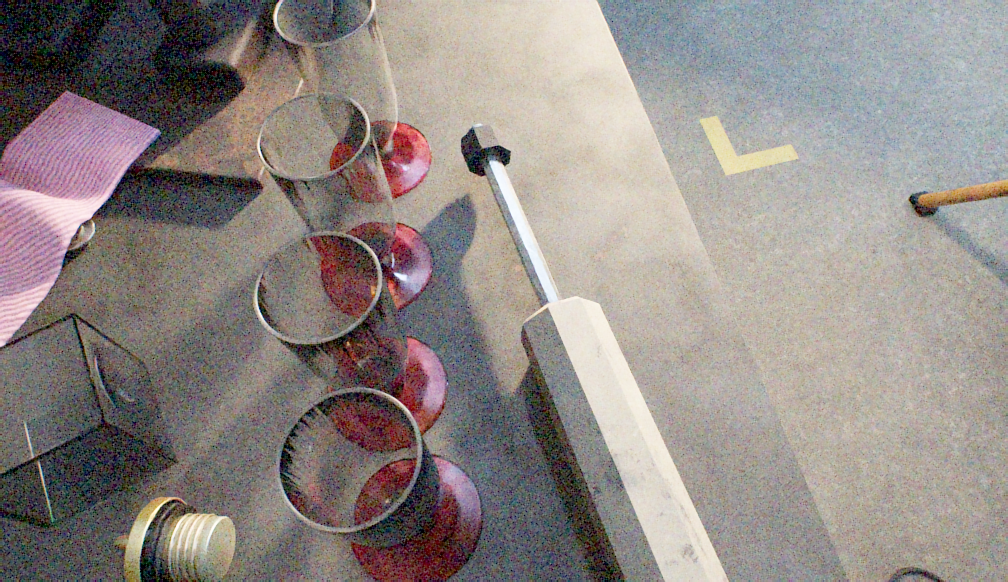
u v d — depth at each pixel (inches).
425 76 22.34
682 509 13.99
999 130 58.98
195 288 19.22
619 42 66.89
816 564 14.88
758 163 59.12
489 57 22.53
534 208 19.66
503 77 22.08
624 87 21.53
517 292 18.45
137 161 20.90
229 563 15.28
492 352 17.70
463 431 16.79
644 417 15.08
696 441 16.28
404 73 22.47
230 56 21.15
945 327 51.14
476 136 18.97
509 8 23.53
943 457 46.86
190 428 17.33
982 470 46.30
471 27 23.23
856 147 59.21
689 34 66.73
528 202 19.77
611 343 15.99
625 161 20.20
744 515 15.44
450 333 18.03
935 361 50.00
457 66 22.44
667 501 13.88
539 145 20.70
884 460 47.05
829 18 66.42
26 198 19.63
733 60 64.79
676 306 17.93
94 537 16.24
